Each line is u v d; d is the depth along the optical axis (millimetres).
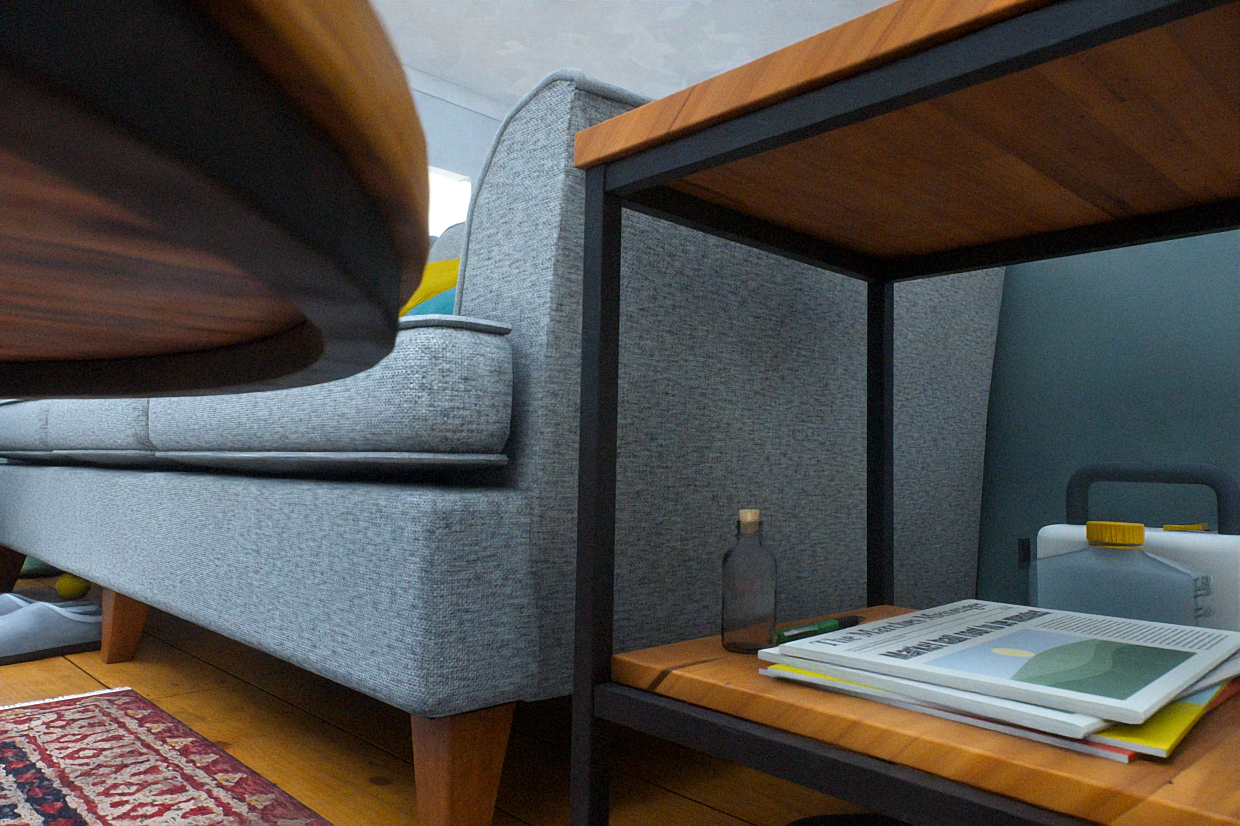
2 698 1124
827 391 960
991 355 1238
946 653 531
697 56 4712
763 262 859
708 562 832
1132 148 572
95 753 898
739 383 852
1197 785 379
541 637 694
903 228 762
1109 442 1179
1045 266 1252
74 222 200
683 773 879
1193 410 1113
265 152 116
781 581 916
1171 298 1138
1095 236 739
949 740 428
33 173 166
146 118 91
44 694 1142
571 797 593
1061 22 392
